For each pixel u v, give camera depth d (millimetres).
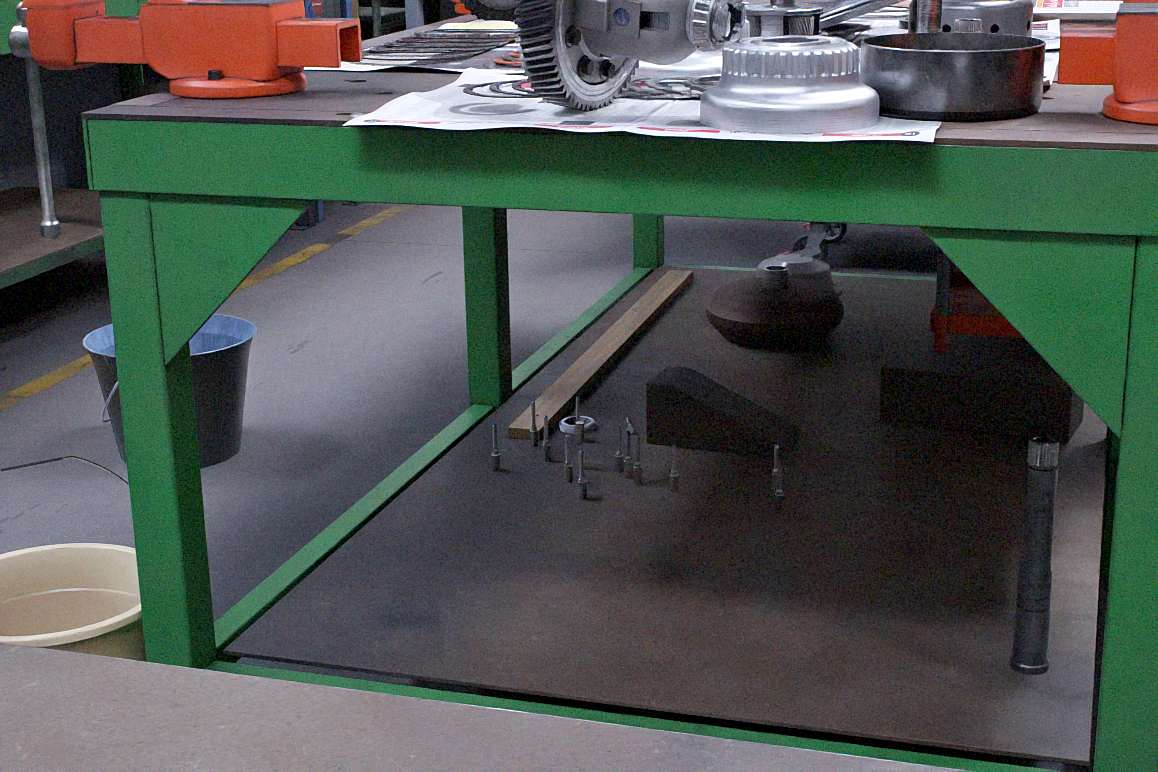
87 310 4426
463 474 2561
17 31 1970
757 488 2483
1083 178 1497
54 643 1948
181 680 648
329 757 591
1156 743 1632
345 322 4266
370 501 2477
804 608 2086
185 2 1867
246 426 3494
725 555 2248
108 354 3333
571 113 1704
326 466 3255
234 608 2130
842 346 3187
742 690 1885
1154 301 1515
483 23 2604
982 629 2022
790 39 1634
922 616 2059
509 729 607
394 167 1687
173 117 1743
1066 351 1552
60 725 616
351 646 2008
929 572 2184
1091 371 1551
